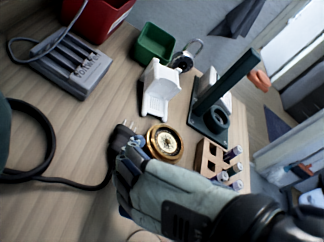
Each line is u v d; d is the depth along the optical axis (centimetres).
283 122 300.1
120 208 22.6
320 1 315.8
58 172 24.1
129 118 34.3
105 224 24.0
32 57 27.3
